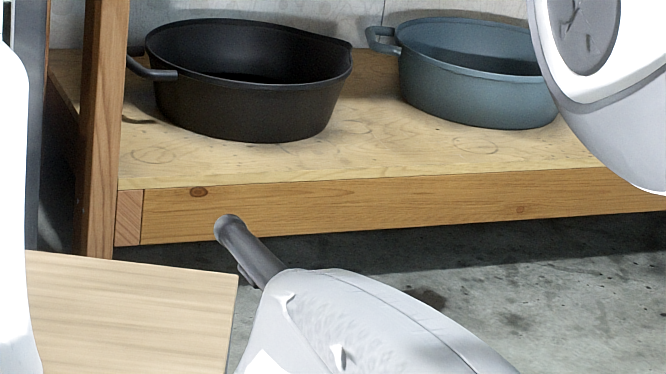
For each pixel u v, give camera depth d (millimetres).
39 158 1651
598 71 267
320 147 1923
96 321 923
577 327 1954
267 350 442
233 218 534
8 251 776
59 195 2155
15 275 791
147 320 934
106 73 1650
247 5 2317
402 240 2164
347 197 1881
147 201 1752
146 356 888
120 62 1651
